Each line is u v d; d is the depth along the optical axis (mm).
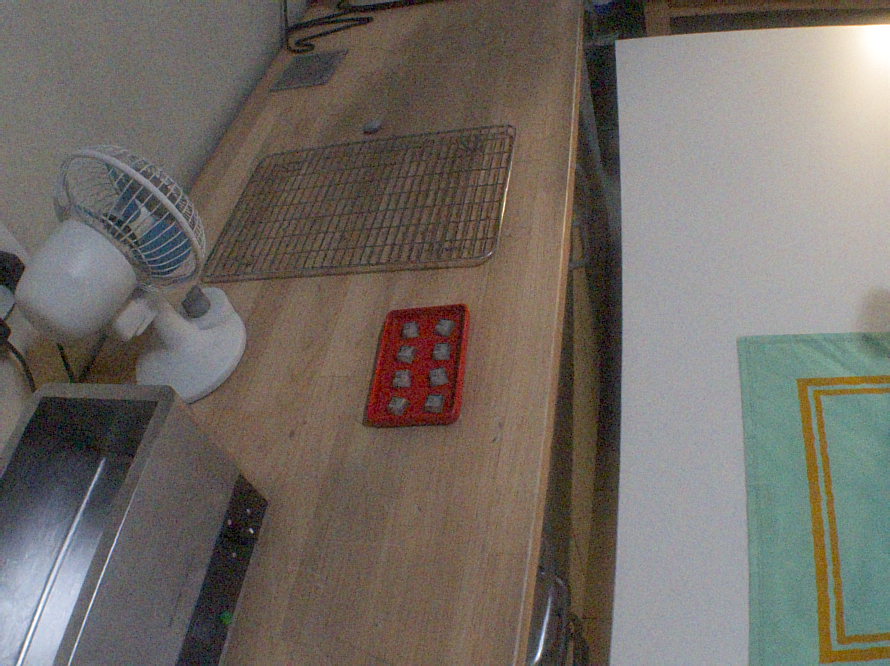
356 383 748
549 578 668
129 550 469
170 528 515
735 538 598
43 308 617
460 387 695
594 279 1521
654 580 595
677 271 817
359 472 674
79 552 580
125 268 671
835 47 1035
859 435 622
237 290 900
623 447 690
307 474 688
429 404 691
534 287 771
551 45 1106
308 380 768
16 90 768
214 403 782
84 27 874
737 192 875
